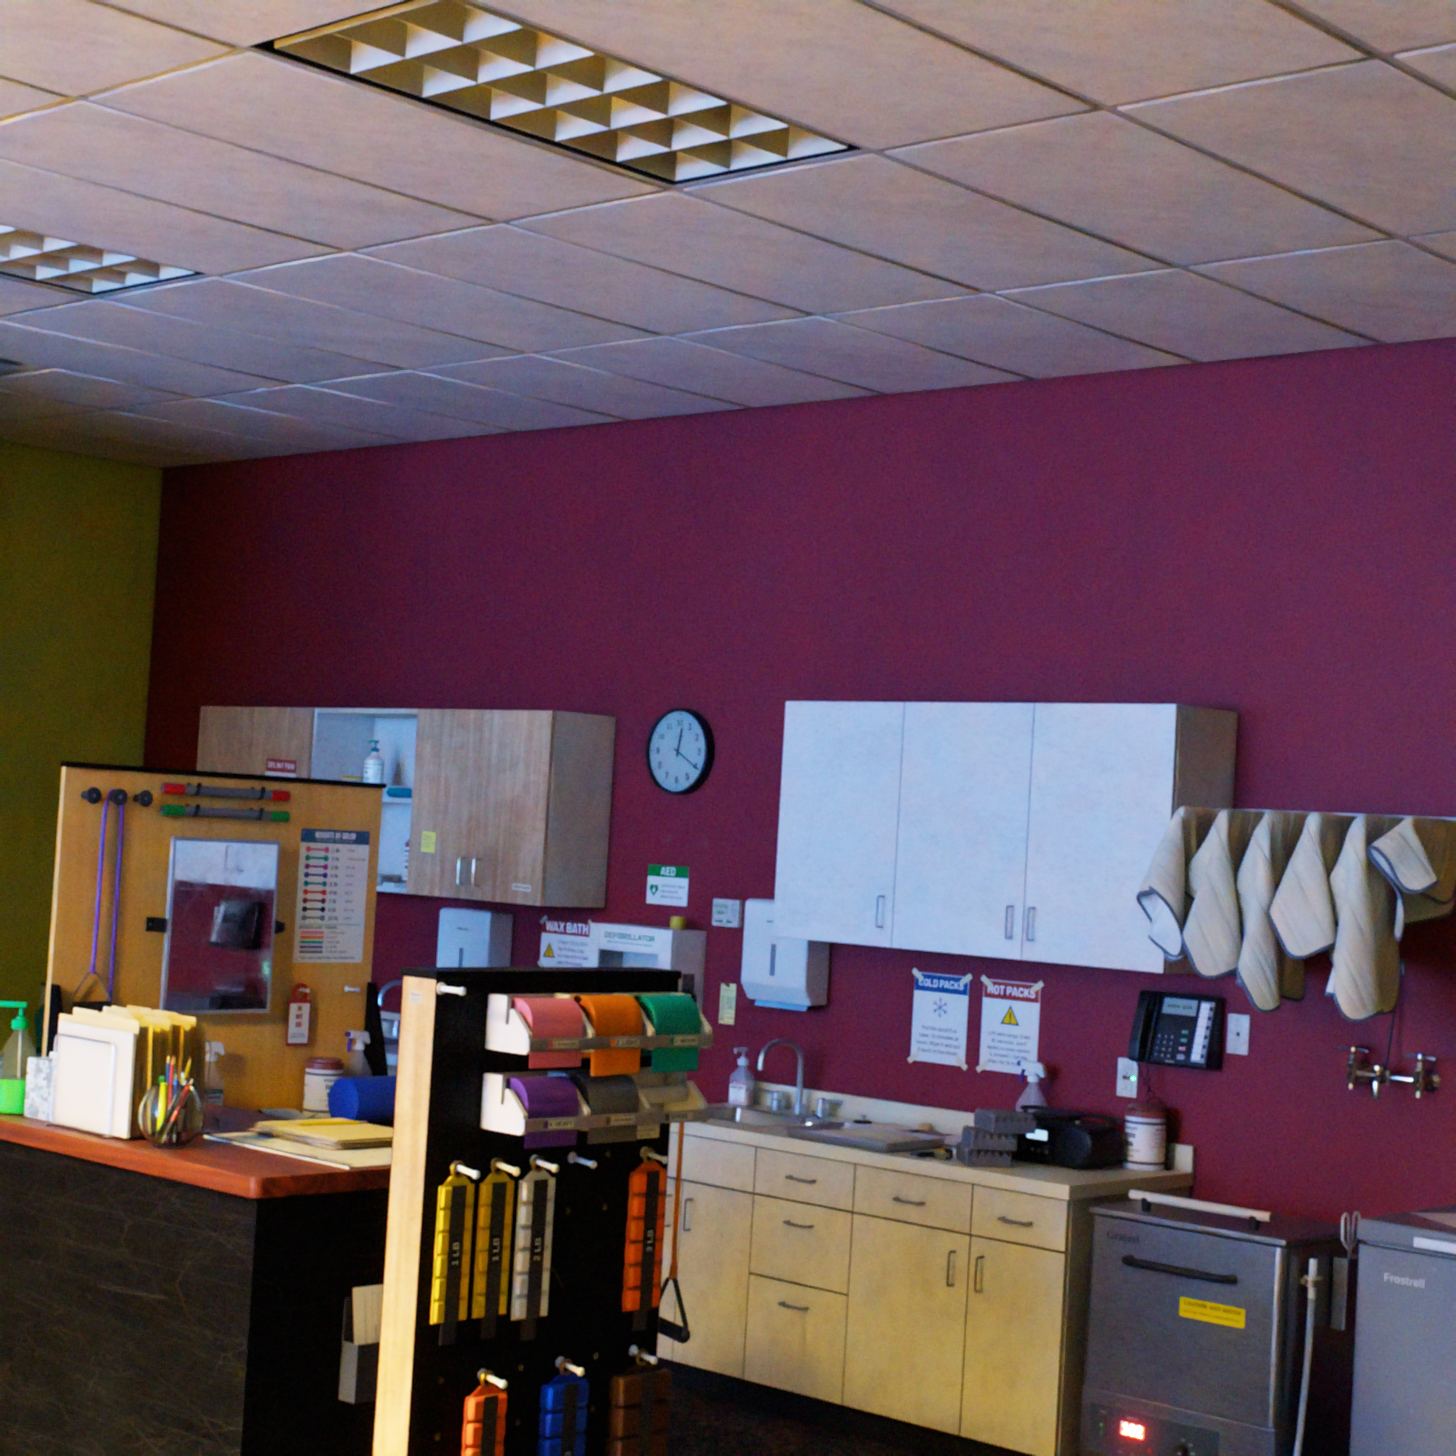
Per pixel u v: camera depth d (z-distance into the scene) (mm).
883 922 7787
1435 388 6990
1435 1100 6837
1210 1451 6564
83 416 9839
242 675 10733
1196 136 5160
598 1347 4721
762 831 8607
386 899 9965
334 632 10317
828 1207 7879
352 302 7334
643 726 9041
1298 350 7239
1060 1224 6900
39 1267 5268
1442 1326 6109
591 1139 4564
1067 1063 7674
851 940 7870
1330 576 7174
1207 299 6650
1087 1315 6860
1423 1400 6130
